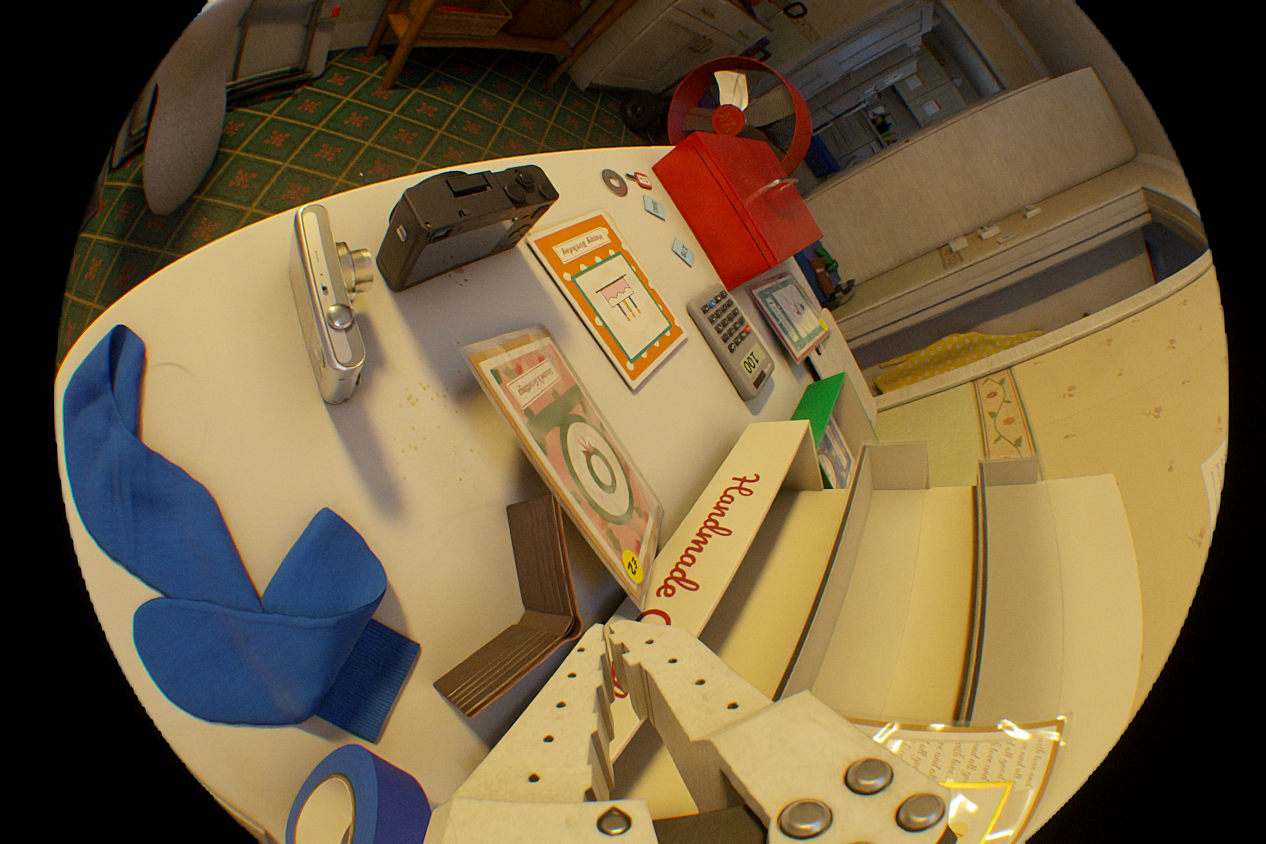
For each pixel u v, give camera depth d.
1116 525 0.183
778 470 0.331
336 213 0.227
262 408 0.174
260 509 0.160
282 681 0.125
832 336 0.675
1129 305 0.453
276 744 0.113
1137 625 0.106
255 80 0.638
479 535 0.240
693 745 0.056
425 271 0.246
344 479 0.197
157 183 0.417
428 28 0.940
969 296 1.348
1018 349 0.669
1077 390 0.472
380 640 0.179
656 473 0.350
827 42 2.191
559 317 0.331
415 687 0.183
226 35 0.306
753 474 0.340
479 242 0.262
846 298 2.045
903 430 0.759
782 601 0.306
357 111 0.981
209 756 0.070
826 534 0.351
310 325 0.175
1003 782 0.087
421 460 0.231
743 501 0.314
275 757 0.108
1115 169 0.953
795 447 0.350
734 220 0.470
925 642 0.218
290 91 0.813
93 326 0.087
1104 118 0.851
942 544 0.280
